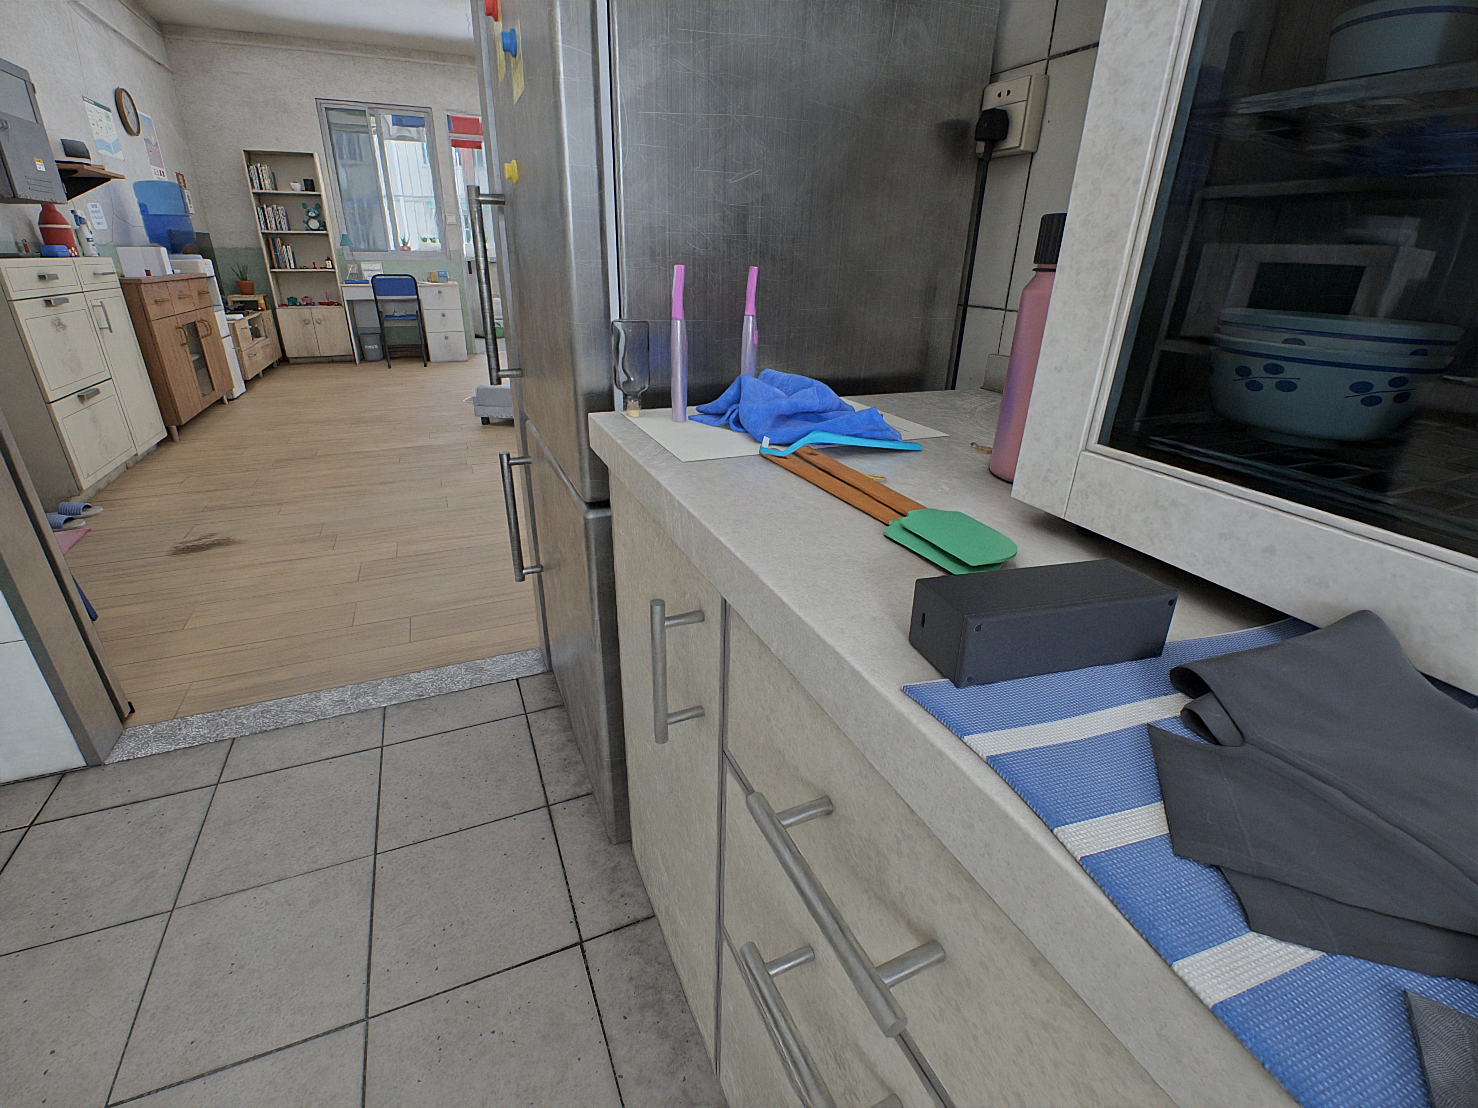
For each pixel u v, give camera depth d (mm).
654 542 624
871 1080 370
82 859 1069
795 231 814
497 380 1220
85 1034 822
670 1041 855
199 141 5284
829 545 402
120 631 1728
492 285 8328
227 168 5429
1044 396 403
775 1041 516
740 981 584
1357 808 198
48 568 1203
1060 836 196
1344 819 196
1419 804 198
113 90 3959
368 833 1152
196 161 5325
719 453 583
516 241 1054
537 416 1124
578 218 706
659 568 622
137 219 4105
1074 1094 224
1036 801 208
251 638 1721
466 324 6693
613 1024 873
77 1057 796
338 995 891
